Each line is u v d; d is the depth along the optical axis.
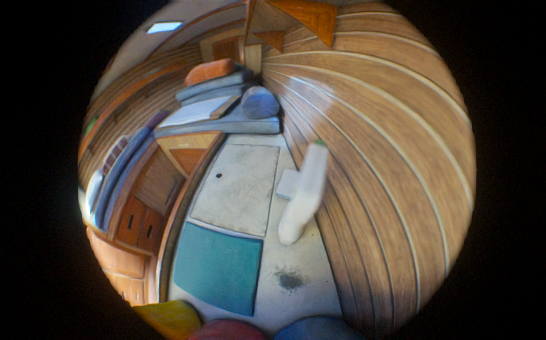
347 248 0.213
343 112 0.216
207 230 0.299
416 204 0.082
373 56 0.093
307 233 0.309
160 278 0.137
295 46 0.310
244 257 0.259
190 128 0.596
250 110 0.494
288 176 0.397
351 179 0.220
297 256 0.269
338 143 0.249
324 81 0.247
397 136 0.112
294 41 0.305
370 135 0.163
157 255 0.535
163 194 0.778
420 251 0.052
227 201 0.377
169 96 0.790
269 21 0.196
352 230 0.216
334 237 0.265
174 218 0.281
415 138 0.081
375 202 0.160
